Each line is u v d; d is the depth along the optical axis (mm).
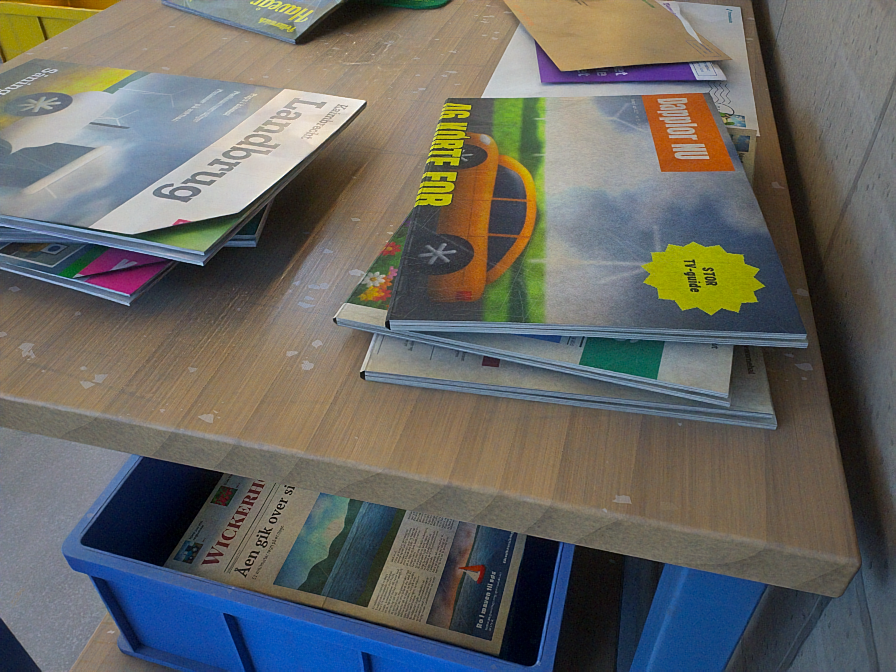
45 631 1166
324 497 947
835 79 529
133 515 872
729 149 483
